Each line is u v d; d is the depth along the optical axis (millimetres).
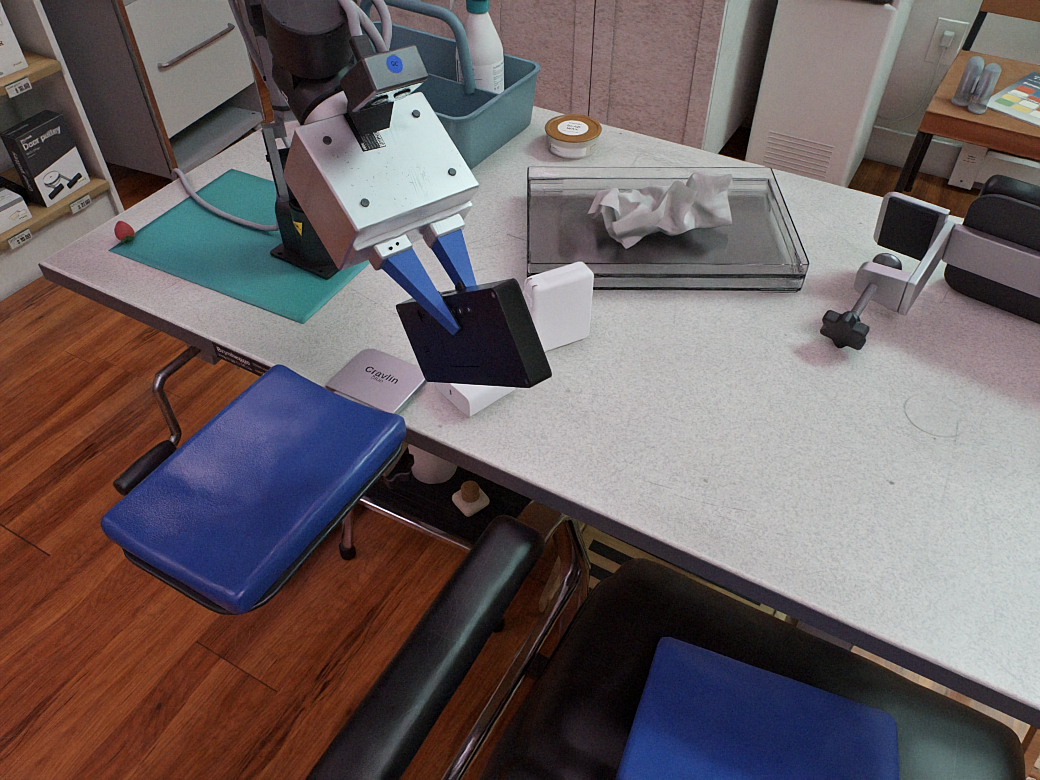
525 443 840
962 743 851
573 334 936
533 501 903
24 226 2133
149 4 2151
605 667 903
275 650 1468
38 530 1651
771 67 2310
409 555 1610
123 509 722
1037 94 2007
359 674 1436
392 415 801
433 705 704
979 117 1931
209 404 1901
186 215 1133
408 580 1570
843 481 805
